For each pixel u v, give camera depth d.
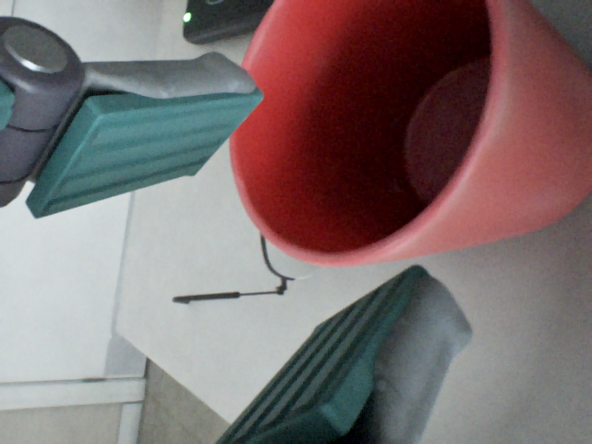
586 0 0.189
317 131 0.223
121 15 1.561
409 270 0.084
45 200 0.078
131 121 0.072
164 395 2.055
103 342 2.107
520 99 0.125
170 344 0.408
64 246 2.005
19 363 1.957
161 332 0.423
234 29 0.361
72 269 2.026
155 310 0.436
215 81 0.088
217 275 0.366
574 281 0.181
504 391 0.196
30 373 1.979
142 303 0.458
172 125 0.081
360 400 0.057
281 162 0.213
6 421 1.954
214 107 0.087
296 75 0.215
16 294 1.934
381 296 0.079
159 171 0.097
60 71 0.066
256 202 0.196
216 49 0.405
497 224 0.154
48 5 1.460
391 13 0.197
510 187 0.138
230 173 0.368
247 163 0.207
